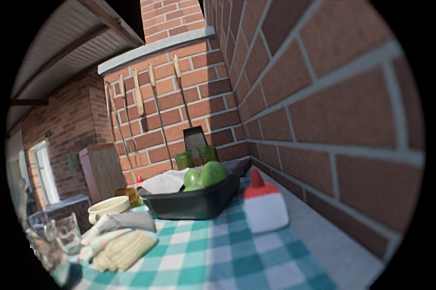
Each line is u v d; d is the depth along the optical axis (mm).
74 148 2273
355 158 159
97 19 1236
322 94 194
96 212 371
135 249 247
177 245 285
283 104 327
